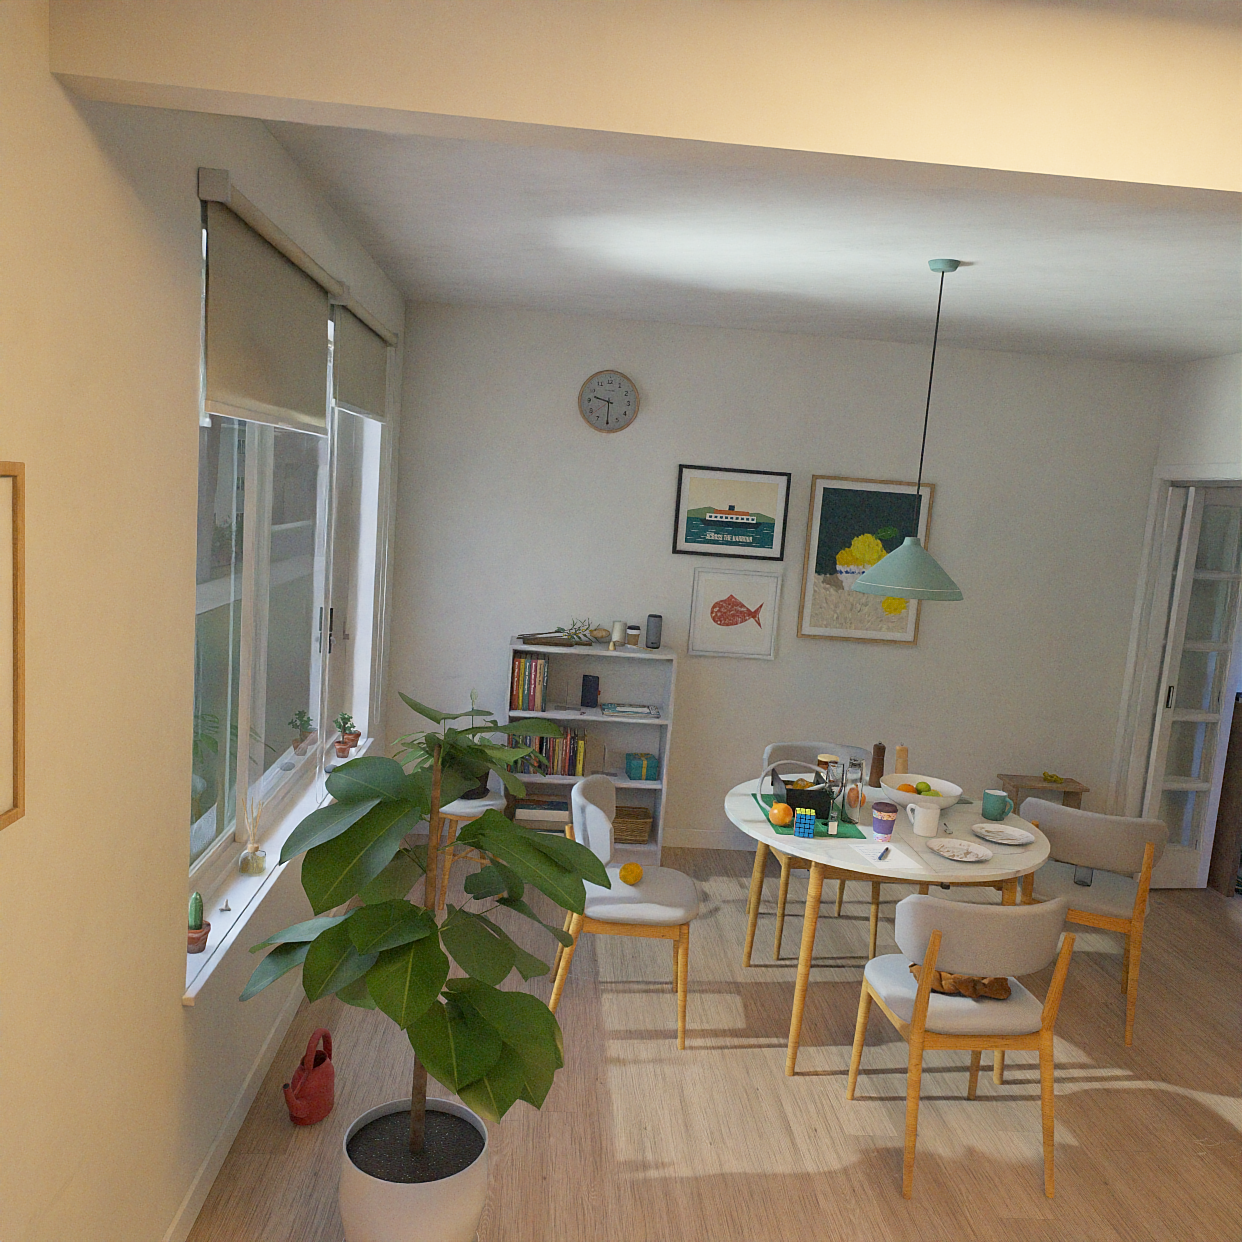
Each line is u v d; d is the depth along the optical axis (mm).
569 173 2794
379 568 4797
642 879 3700
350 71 1553
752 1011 3813
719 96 1590
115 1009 2006
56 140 1560
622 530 5276
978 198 2748
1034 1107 3340
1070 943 2843
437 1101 2618
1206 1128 3303
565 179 2852
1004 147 1627
